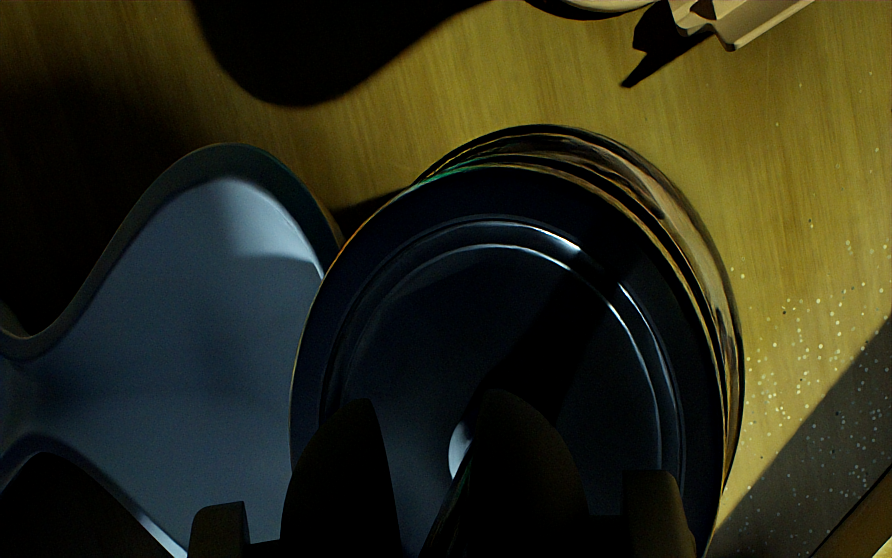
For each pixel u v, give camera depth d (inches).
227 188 9.24
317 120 10.53
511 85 9.75
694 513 5.00
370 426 3.75
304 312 11.03
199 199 9.55
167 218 9.77
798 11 8.74
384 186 10.51
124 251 9.98
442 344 5.25
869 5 8.55
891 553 8.82
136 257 10.13
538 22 9.49
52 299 12.42
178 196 9.49
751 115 9.12
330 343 5.39
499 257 5.00
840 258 9.25
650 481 3.82
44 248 12.22
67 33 11.20
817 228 9.23
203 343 11.57
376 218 5.08
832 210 9.14
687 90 9.24
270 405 11.56
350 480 3.61
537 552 3.53
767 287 9.54
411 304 5.24
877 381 9.48
